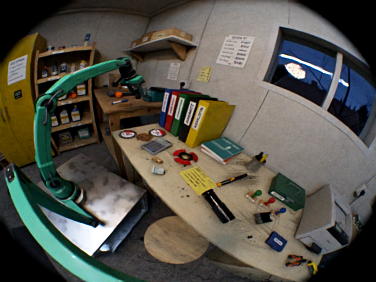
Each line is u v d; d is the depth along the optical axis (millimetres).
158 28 824
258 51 429
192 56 758
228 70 629
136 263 419
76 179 499
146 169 490
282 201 415
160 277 326
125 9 454
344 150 257
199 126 591
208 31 540
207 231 294
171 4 457
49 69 583
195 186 461
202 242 415
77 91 956
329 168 343
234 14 315
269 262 144
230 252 218
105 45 866
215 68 684
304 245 159
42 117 176
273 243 217
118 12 468
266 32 305
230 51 544
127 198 512
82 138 1398
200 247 386
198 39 635
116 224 373
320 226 146
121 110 672
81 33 489
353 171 194
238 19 336
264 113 589
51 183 248
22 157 601
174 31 524
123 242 574
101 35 698
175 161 570
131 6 408
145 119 1663
